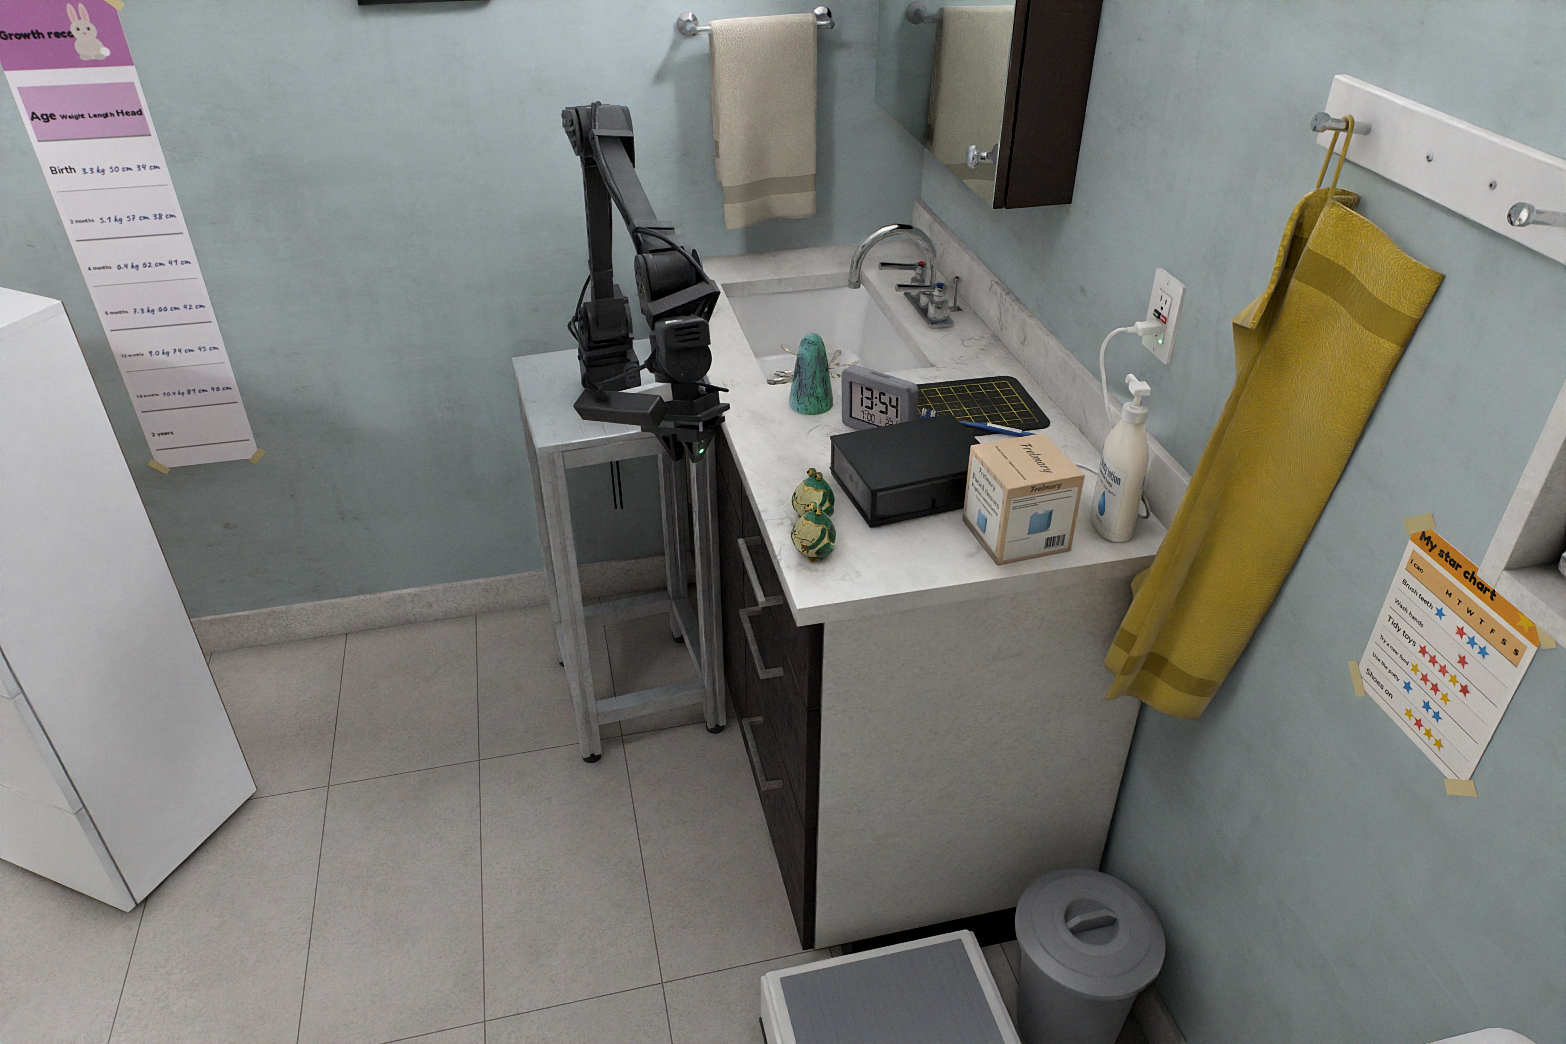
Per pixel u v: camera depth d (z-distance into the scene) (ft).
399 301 7.499
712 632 7.471
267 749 7.855
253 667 8.533
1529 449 3.286
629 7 6.815
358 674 8.474
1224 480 4.390
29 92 6.337
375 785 7.593
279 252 7.142
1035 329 6.277
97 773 6.268
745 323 7.636
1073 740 5.716
